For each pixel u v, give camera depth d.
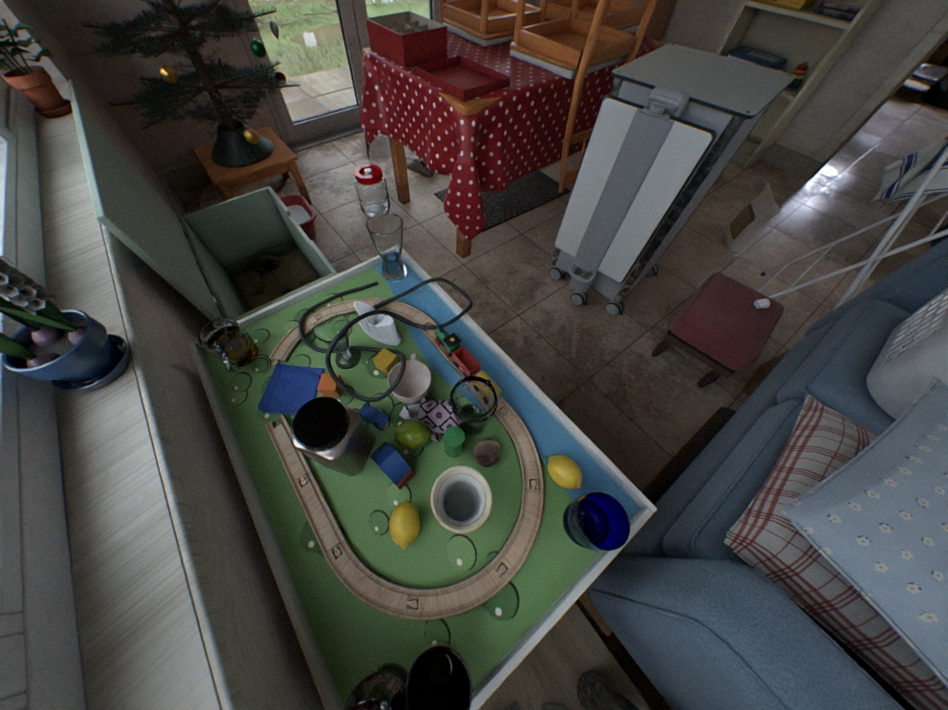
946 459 0.426
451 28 1.568
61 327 0.468
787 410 0.743
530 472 0.615
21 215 0.700
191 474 0.527
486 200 2.083
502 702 0.755
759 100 0.888
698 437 1.216
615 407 1.323
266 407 0.688
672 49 1.116
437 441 0.645
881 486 0.424
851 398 0.744
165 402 0.580
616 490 0.610
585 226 1.278
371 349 0.763
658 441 1.248
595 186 1.152
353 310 0.825
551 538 0.566
